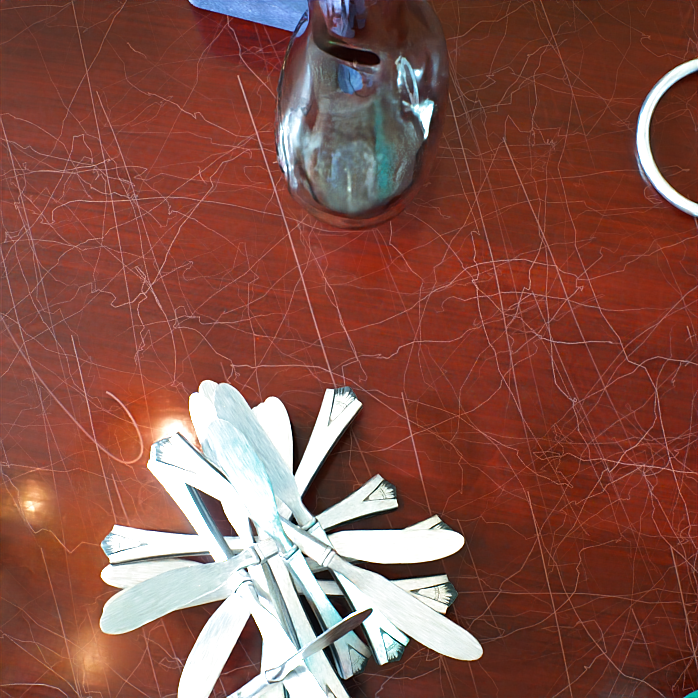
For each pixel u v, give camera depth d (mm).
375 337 514
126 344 516
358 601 466
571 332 512
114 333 517
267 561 452
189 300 519
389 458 504
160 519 502
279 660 429
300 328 515
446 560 495
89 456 507
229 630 445
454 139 529
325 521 464
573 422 504
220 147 531
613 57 534
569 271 517
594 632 488
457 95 533
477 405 507
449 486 501
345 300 517
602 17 538
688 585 491
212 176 529
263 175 528
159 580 409
